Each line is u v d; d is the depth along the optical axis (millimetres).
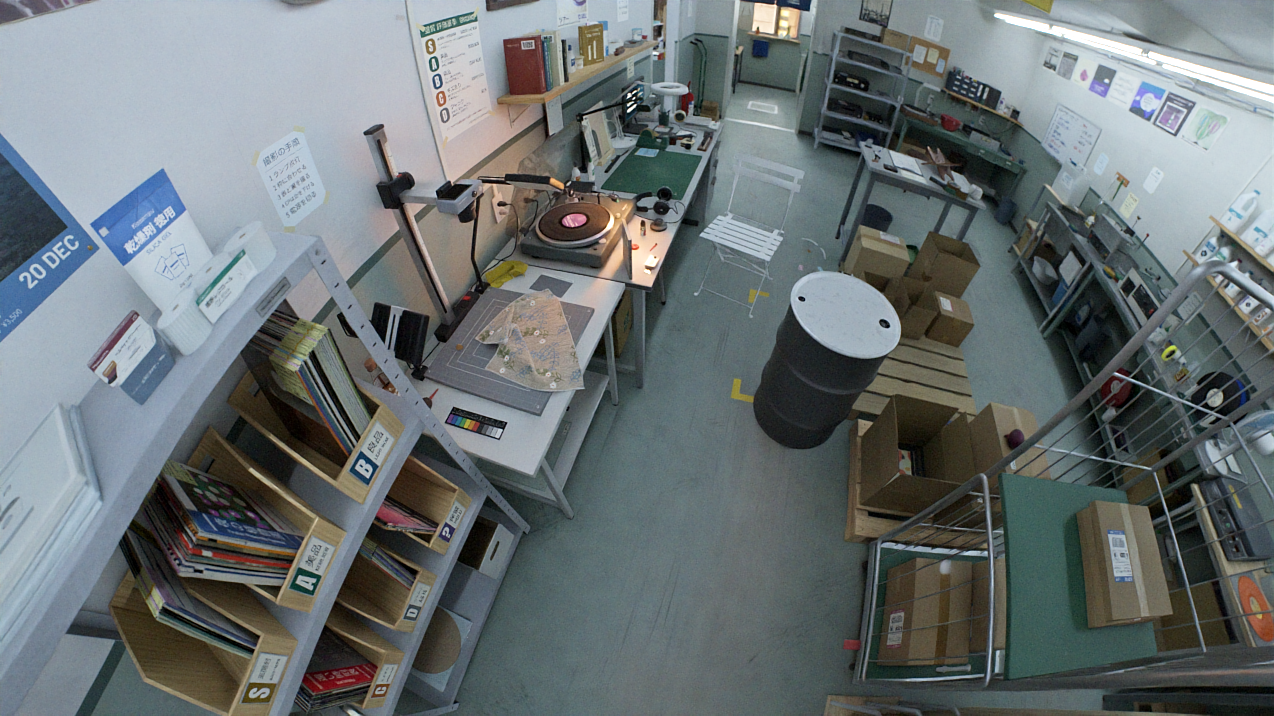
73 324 224
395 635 834
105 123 206
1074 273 2038
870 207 2633
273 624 440
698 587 1469
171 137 331
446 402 1171
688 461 1848
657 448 1891
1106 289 1678
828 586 1442
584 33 1531
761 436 1933
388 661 728
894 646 1006
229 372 590
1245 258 711
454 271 1411
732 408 2038
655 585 1476
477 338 1313
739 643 1309
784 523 1643
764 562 1531
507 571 1482
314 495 668
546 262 1615
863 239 2307
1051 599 542
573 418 1739
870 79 3830
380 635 824
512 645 1276
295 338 553
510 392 1181
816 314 1477
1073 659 425
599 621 1370
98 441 208
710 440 1920
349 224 881
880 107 4045
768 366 1821
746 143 4319
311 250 463
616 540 1600
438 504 1118
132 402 257
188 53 293
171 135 329
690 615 1392
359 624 805
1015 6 2315
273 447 733
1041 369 2199
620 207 1733
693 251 2881
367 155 865
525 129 1591
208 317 337
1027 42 2542
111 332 296
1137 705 557
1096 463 1642
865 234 2344
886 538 1300
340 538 609
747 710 1118
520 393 1179
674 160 2262
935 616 977
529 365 1213
